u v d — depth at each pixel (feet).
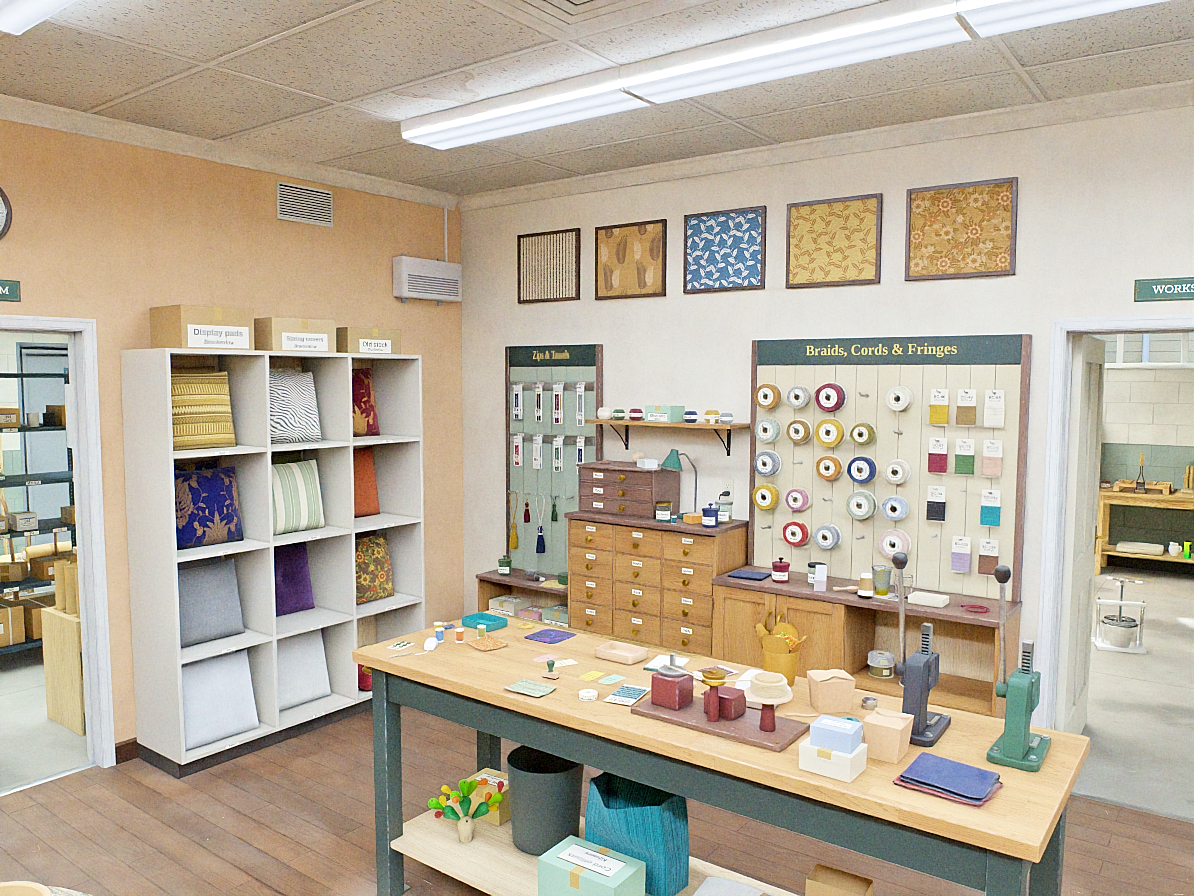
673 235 16.073
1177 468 27.532
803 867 10.967
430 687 9.586
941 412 13.165
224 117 13.064
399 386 16.929
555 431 17.800
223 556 15.036
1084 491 13.969
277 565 15.419
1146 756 14.139
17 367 24.507
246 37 9.963
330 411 15.656
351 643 15.713
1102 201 12.017
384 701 10.001
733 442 15.613
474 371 19.223
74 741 14.613
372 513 17.047
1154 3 8.887
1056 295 12.433
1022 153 12.573
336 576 15.847
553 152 15.169
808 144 14.279
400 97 12.165
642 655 9.712
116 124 13.147
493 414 18.969
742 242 15.202
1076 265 12.258
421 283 17.892
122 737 13.860
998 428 12.807
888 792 6.609
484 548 19.373
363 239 17.141
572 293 17.437
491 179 17.256
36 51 10.309
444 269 18.387
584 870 8.628
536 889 9.217
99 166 13.163
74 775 13.355
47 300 12.689
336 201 16.597
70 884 10.449
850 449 14.145
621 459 17.062
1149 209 11.694
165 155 13.957
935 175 13.305
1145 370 27.889
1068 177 12.245
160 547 13.128
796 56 9.827
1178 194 11.488
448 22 9.570
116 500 13.626
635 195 16.502
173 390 13.372
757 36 9.819
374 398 16.976
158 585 13.237
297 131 13.841
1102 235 12.044
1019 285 12.711
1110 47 10.110
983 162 12.891
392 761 10.124
